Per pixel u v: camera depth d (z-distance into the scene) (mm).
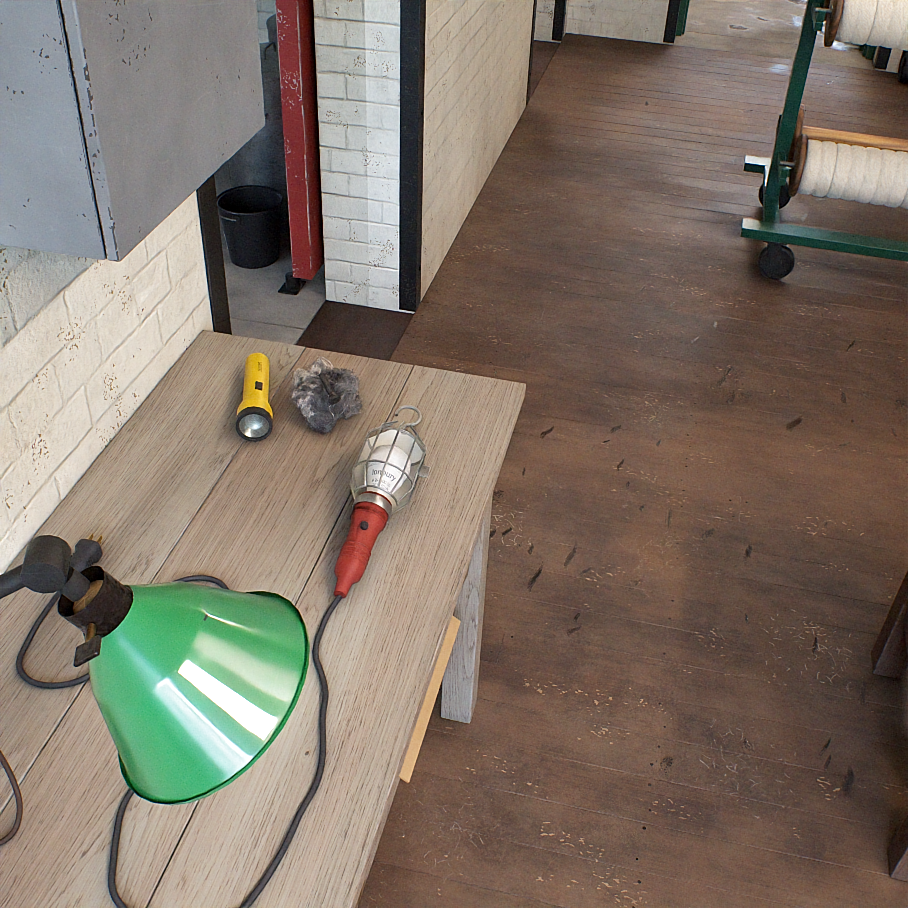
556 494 2633
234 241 3426
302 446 1503
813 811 1935
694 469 2733
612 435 2837
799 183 3403
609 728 2073
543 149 4402
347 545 1290
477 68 3582
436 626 1241
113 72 979
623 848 1864
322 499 1414
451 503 1417
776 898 1795
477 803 1928
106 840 1004
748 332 3289
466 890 1791
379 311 3304
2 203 1048
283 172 3552
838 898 1798
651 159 4363
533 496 2624
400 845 1854
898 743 2064
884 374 3129
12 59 945
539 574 2406
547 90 4987
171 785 691
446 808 1917
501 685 2149
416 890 1787
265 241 3434
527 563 2434
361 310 3305
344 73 2871
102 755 1081
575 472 2705
